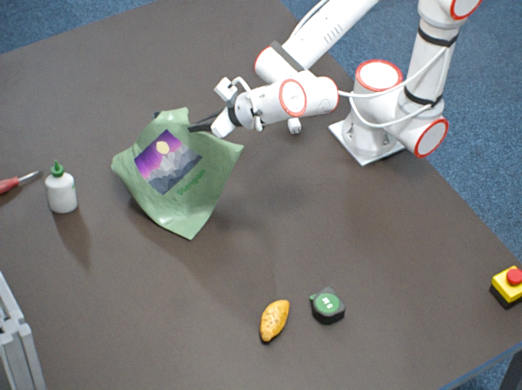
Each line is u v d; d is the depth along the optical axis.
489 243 2.482
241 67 2.830
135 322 2.263
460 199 2.569
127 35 2.889
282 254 2.417
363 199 2.546
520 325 2.330
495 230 3.616
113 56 2.827
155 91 2.746
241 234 2.447
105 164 2.562
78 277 2.331
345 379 2.207
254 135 2.663
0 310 1.264
